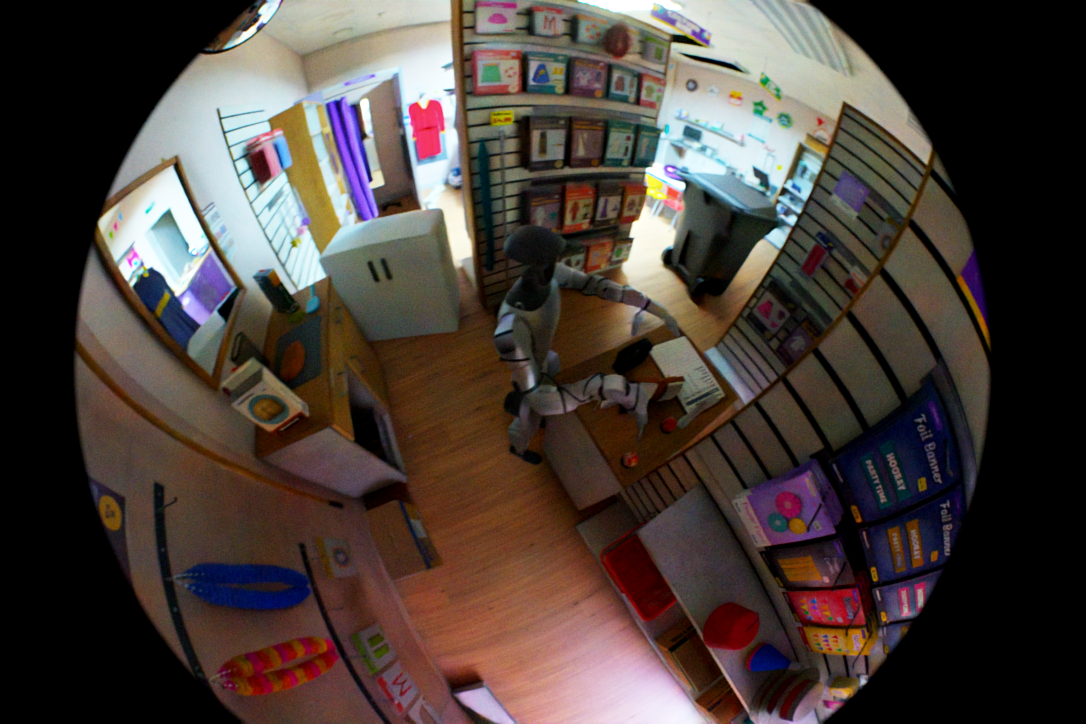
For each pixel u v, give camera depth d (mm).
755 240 1870
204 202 438
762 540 449
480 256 1849
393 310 1826
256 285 919
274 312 1038
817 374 331
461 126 1111
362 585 856
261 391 556
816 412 346
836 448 305
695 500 712
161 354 282
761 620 438
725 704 434
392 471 1255
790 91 1441
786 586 367
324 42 995
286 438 700
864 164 376
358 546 1033
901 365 156
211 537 281
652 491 1065
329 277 1169
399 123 2245
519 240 583
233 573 248
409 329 2014
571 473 1212
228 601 183
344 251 1348
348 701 271
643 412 700
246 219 810
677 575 587
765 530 439
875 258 570
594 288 902
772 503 419
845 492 244
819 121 1488
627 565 1191
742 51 1106
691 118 3767
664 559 619
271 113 852
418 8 1020
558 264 819
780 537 394
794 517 357
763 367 1581
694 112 3603
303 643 294
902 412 145
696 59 2150
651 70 1037
